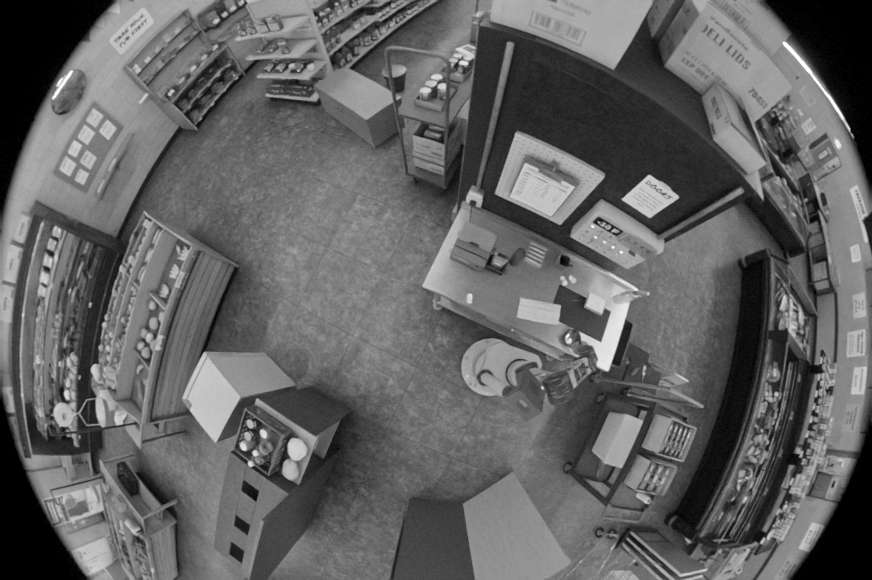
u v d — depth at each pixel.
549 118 0.771
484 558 1.299
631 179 0.819
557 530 2.117
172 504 1.931
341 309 2.451
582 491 2.184
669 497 2.113
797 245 2.154
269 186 2.655
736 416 1.890
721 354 2.364
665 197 0.783
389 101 2.227
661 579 1.177
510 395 0.756
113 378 1.427
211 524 2.044
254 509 1.288
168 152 2.845
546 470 2.230
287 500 1.259
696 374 2.337
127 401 1.522
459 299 1.552
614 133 0.684
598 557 2.026
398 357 2.391
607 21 0.363
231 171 2.709
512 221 1.562
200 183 2.701
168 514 1.889
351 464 2.243
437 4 3.305
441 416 2.317
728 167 0.485
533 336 1.524
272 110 2.855
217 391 1.504
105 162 1.733
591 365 1.010
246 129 2.816
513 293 1.557
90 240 1.640
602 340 1.516
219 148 2.783
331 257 2.523
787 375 1.621
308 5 1.558
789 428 1.270
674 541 1.978
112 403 1.461
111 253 2.080
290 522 1.461
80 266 1.758
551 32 0.481
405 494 2.203
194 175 2.729
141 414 1.567
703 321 2.428
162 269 1.759
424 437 2.288
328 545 2.088
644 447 1.446
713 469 1.856
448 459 2.258
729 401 2.108
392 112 2.347
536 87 0.672
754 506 1.211
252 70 3.068
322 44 2.152
